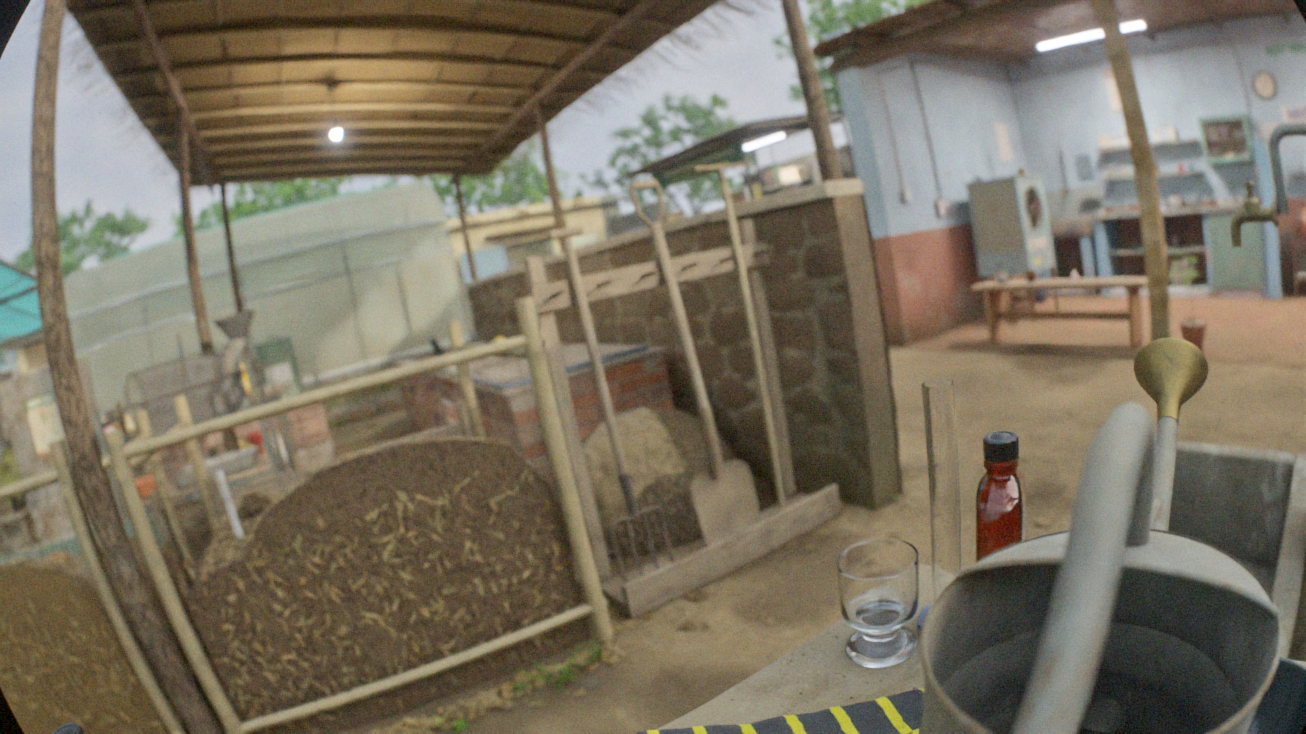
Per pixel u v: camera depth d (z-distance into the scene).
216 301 5.841
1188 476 1.091
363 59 3.061
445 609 1.583
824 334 2.311
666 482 2.378
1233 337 3.107
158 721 1.123
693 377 2.093
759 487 2.774
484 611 1.642
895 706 0.465
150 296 5.388
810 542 2.179
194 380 2.961
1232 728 0.135
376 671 1.479
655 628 1.825
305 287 6.395
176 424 2.731
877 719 0.460
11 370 9.752
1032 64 5.804
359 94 3.667
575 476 2.019
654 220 13.471
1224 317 3.637
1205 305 4.160
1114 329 4.117
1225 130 3.922
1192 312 4.039
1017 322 5.143
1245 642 0.195
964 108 5.577
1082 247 5.589
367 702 1.443
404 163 5.514
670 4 2.927
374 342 6.866
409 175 5.949
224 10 2.127
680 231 2.930
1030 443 2.533
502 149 5.525
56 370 0.958
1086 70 5.254
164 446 1.154
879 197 4.925
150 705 1.117
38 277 0.917
